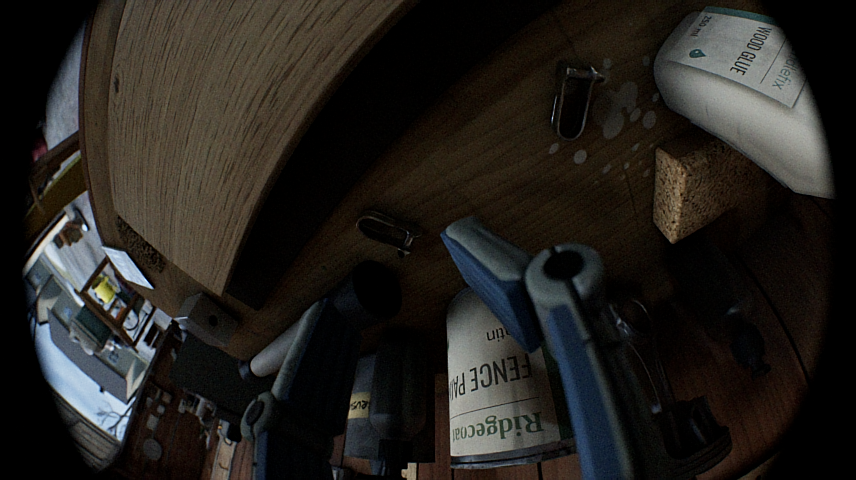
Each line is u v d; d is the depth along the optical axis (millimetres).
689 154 85
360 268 160
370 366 248
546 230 148
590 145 109
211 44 55
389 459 144
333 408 58
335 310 84
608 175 120
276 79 71
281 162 98
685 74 55
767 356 82
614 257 165
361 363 260
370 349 263
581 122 97
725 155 72
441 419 356
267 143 88
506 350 131
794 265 79
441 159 119
